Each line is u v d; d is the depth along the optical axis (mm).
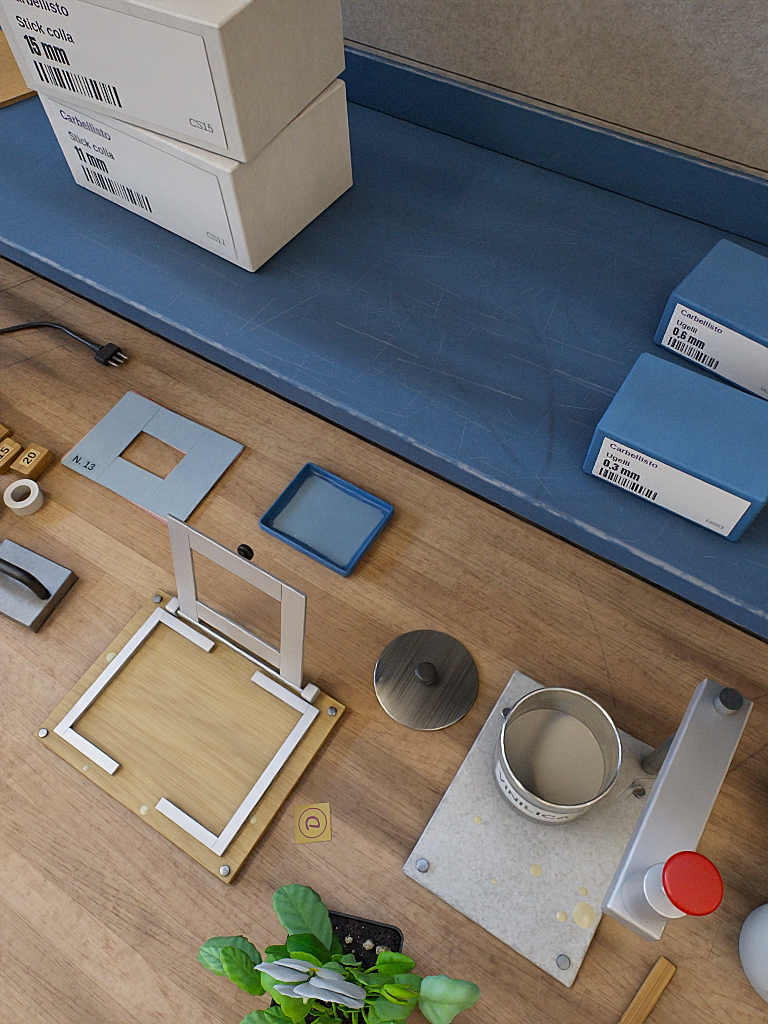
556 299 472
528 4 496
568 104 532
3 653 872
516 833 748
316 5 424
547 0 487
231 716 814
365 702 830
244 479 987
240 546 737
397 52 575
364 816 769
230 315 473
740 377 424
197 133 429
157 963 707
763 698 820
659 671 839
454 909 724
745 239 496
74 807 782
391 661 849
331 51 454
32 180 550
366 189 534
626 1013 671
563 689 719
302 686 817
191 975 702
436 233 507
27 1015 689
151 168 471
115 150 481
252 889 738
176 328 473
